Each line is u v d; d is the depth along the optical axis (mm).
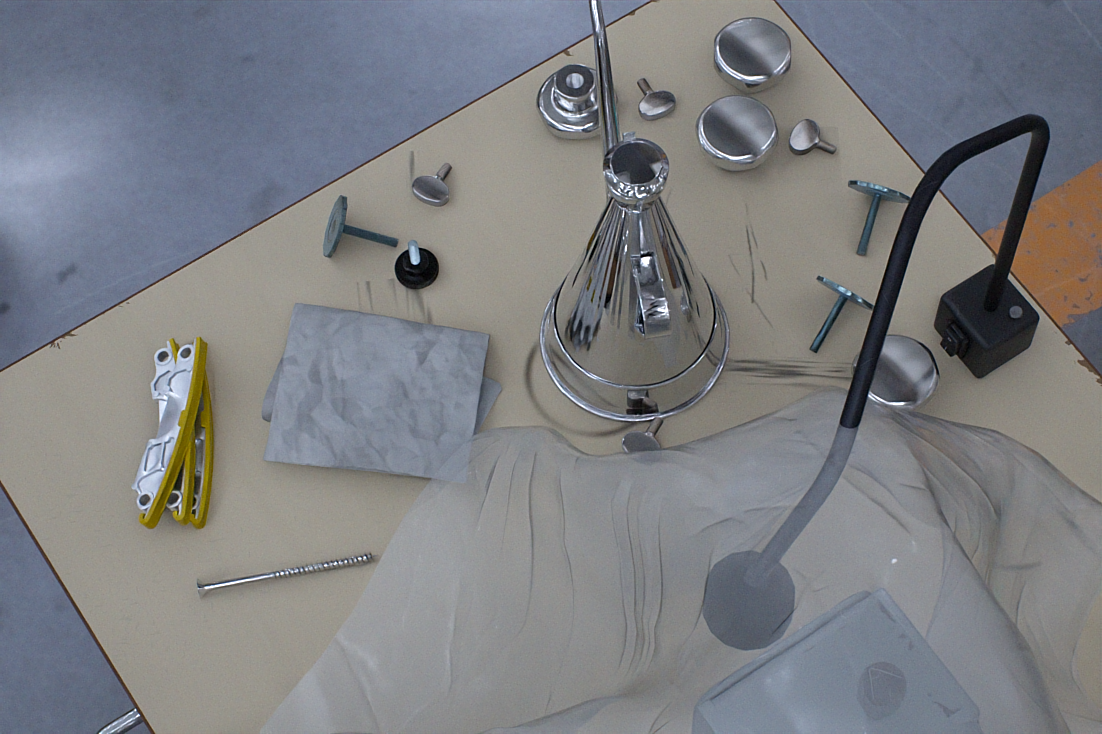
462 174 1392
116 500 1301
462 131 1405
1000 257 1246
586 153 1396
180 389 1309
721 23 1437
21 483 1306
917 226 1023
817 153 1393
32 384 1334
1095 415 1313
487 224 1376
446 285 1358
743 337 1339
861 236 1359
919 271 1356
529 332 1343
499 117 1409
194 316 1352
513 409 1321
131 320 1351
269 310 1353
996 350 1295
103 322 1351
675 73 1421
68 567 1283
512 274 1360
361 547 1285
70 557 1286
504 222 1376
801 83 1416
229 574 1280
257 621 1267
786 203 1378
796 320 1343
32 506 1300
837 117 1405
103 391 1331
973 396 1320
